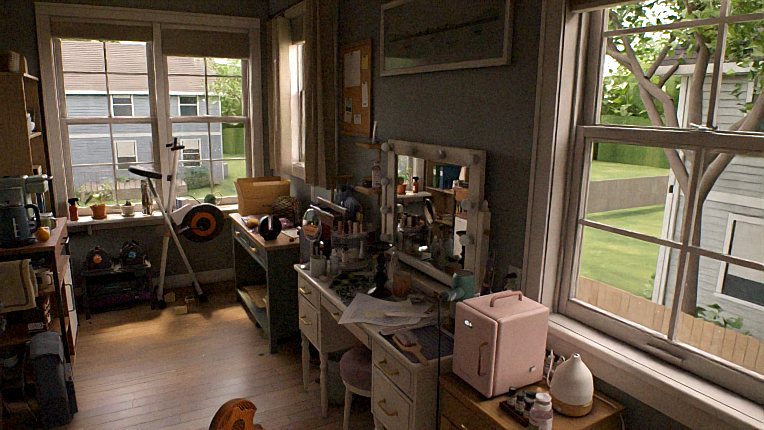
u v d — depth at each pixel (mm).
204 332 3471
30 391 2661
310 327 2512
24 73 2954
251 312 3587
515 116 1768
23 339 2552
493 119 1873
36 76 3529
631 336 1510
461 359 1552
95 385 2755
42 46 3499
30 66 3498
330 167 3091
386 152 2631
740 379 1227
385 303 2094
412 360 1622
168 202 3911
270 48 3898
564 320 1702
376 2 2581
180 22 3921
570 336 1587
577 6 1502
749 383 1208
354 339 2498
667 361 1409
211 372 2943
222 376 2901
